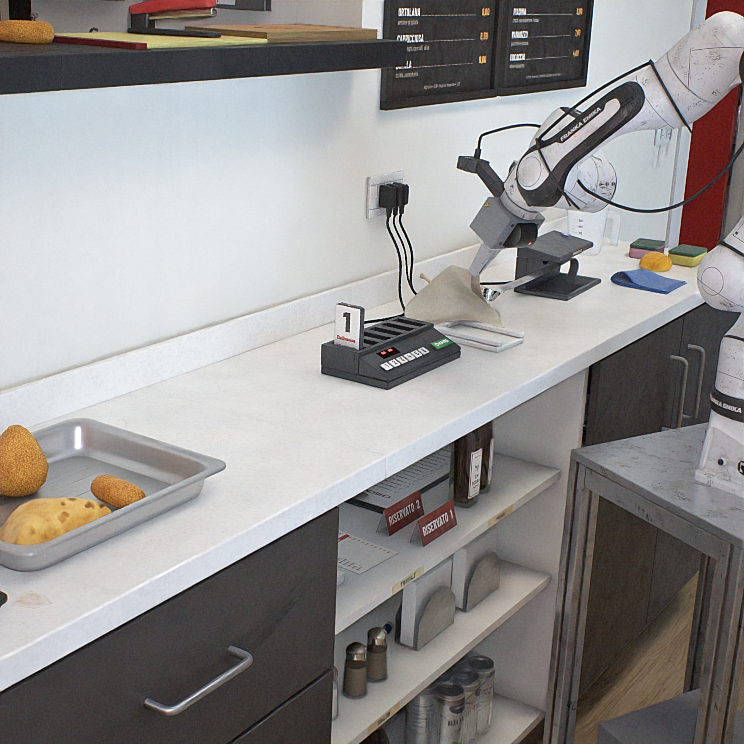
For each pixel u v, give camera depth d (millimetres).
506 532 2433
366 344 1981
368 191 2342
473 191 2695
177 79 1713
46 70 1518
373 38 2184
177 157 1892
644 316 2414
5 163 1621
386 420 1794
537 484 2258
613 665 2888
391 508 2036
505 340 2171
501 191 2179
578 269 2782
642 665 2894
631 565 2645
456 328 2232
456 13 2470
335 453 1663
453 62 2499
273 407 1827
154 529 1418
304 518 1525
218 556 1393
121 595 1269
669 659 2924
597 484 2047
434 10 2400
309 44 1954
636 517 2606
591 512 2106
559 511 2354
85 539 1345
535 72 2808
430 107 2475
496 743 2375
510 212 2142
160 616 1334
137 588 1287
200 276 1994
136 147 1814
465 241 2711
